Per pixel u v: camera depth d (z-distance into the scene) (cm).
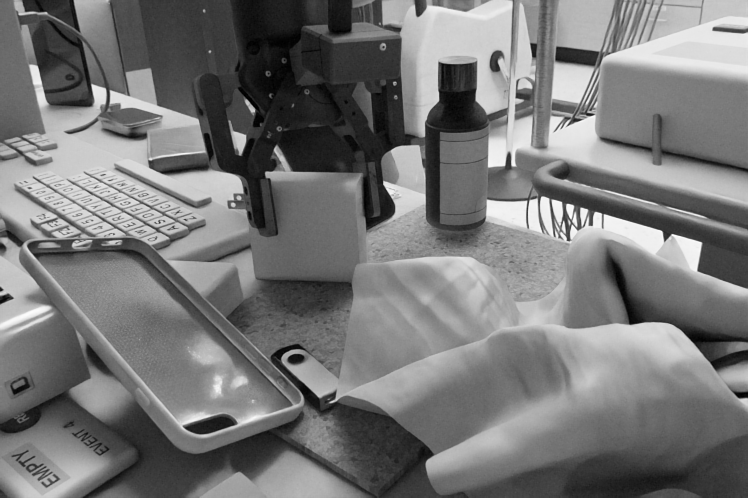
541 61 60.1
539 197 92.3
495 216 240.5
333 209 46.6
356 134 47.2
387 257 52.8
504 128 328.8
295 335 43.9
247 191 46.0
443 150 53.4
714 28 68.9
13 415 36.5
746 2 350.7
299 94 45.4
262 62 44.2
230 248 55.1
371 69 37.9
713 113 55.9
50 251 39.8
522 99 307.5
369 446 34.8
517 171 263.7
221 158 43.6
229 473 34.3
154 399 31.9
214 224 56.9
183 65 232.5
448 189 54.5
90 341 34.4
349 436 35.5
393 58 38.3
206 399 34.7
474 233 55.9
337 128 48.8
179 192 61.9
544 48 59.6
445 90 52.5
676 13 376.9
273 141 44.5
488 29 295.5
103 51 227.9
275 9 42.2
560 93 379.8
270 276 49.6
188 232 55.3
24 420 36.3
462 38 285.8
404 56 277.3
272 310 46.7
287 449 35.6
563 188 55.5
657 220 50.5
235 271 46.3
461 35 284.9
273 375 38.4
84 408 39.3
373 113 50.2
